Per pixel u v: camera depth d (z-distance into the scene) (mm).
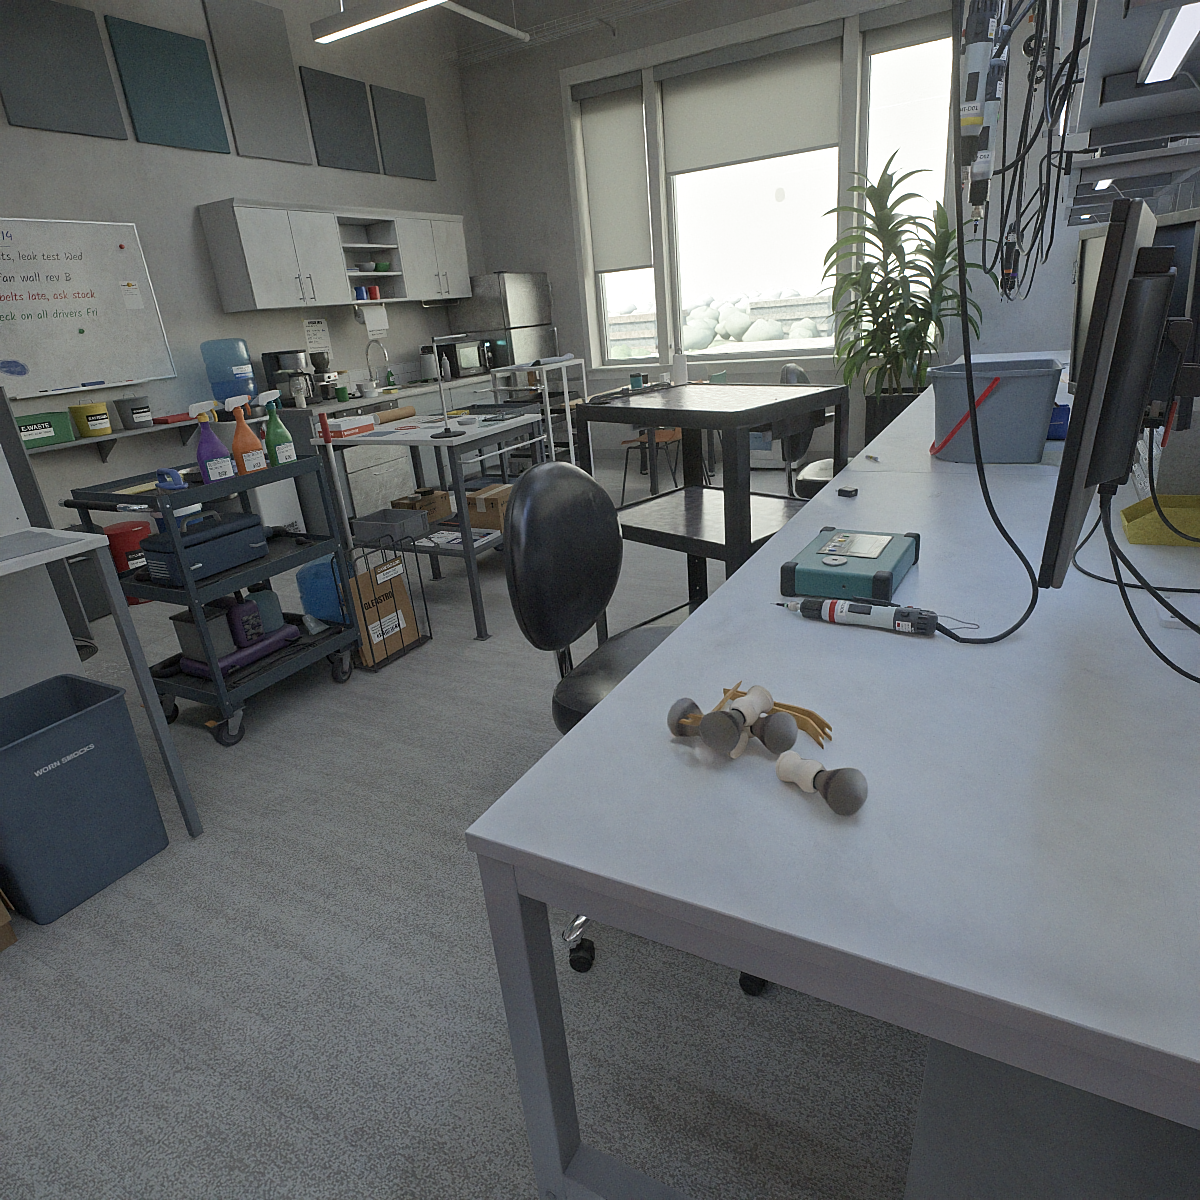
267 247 4746
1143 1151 971
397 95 5918
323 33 4360
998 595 1323
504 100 6424
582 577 1667
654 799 866
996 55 1258
